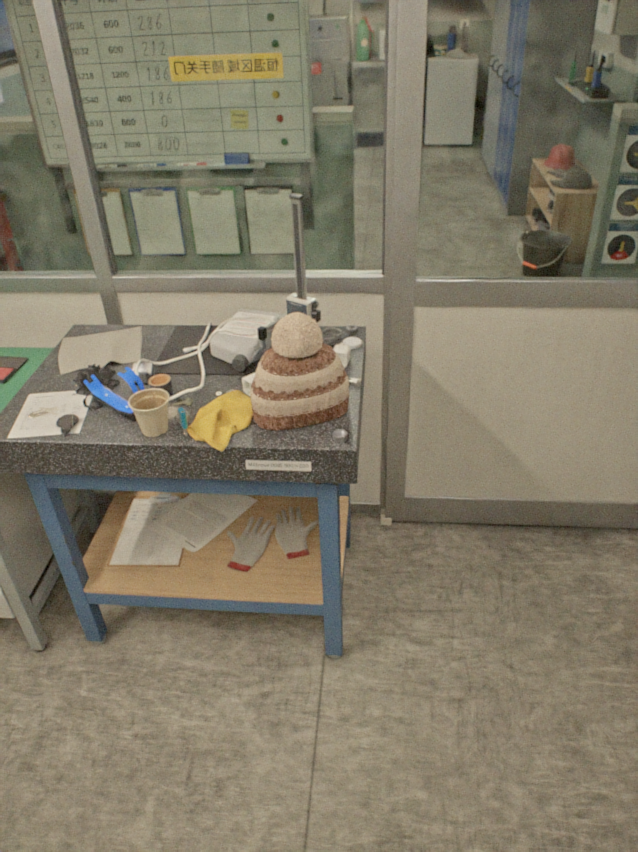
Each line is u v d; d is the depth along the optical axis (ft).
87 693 6.460
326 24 21.206
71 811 5.546
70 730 6.148
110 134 9.563
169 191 10.016
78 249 10.762
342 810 5.492
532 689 6.328
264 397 5.001
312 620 7.087
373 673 6.540
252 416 5.333
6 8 8.708
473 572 7.545
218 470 5.163
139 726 6.163
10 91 15.289
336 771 5.762
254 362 6.027
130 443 5.097
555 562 7.616
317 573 6.482
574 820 5.347
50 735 6.112
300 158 9.530
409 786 5.632
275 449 4.994
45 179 10.141
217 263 10.697
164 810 5.536
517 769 5.711
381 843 5.271
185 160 9.689
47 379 5.920
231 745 5.987
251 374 5.588
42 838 5.373
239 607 6.353
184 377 5.859
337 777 5.719
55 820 5.488
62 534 5.982
